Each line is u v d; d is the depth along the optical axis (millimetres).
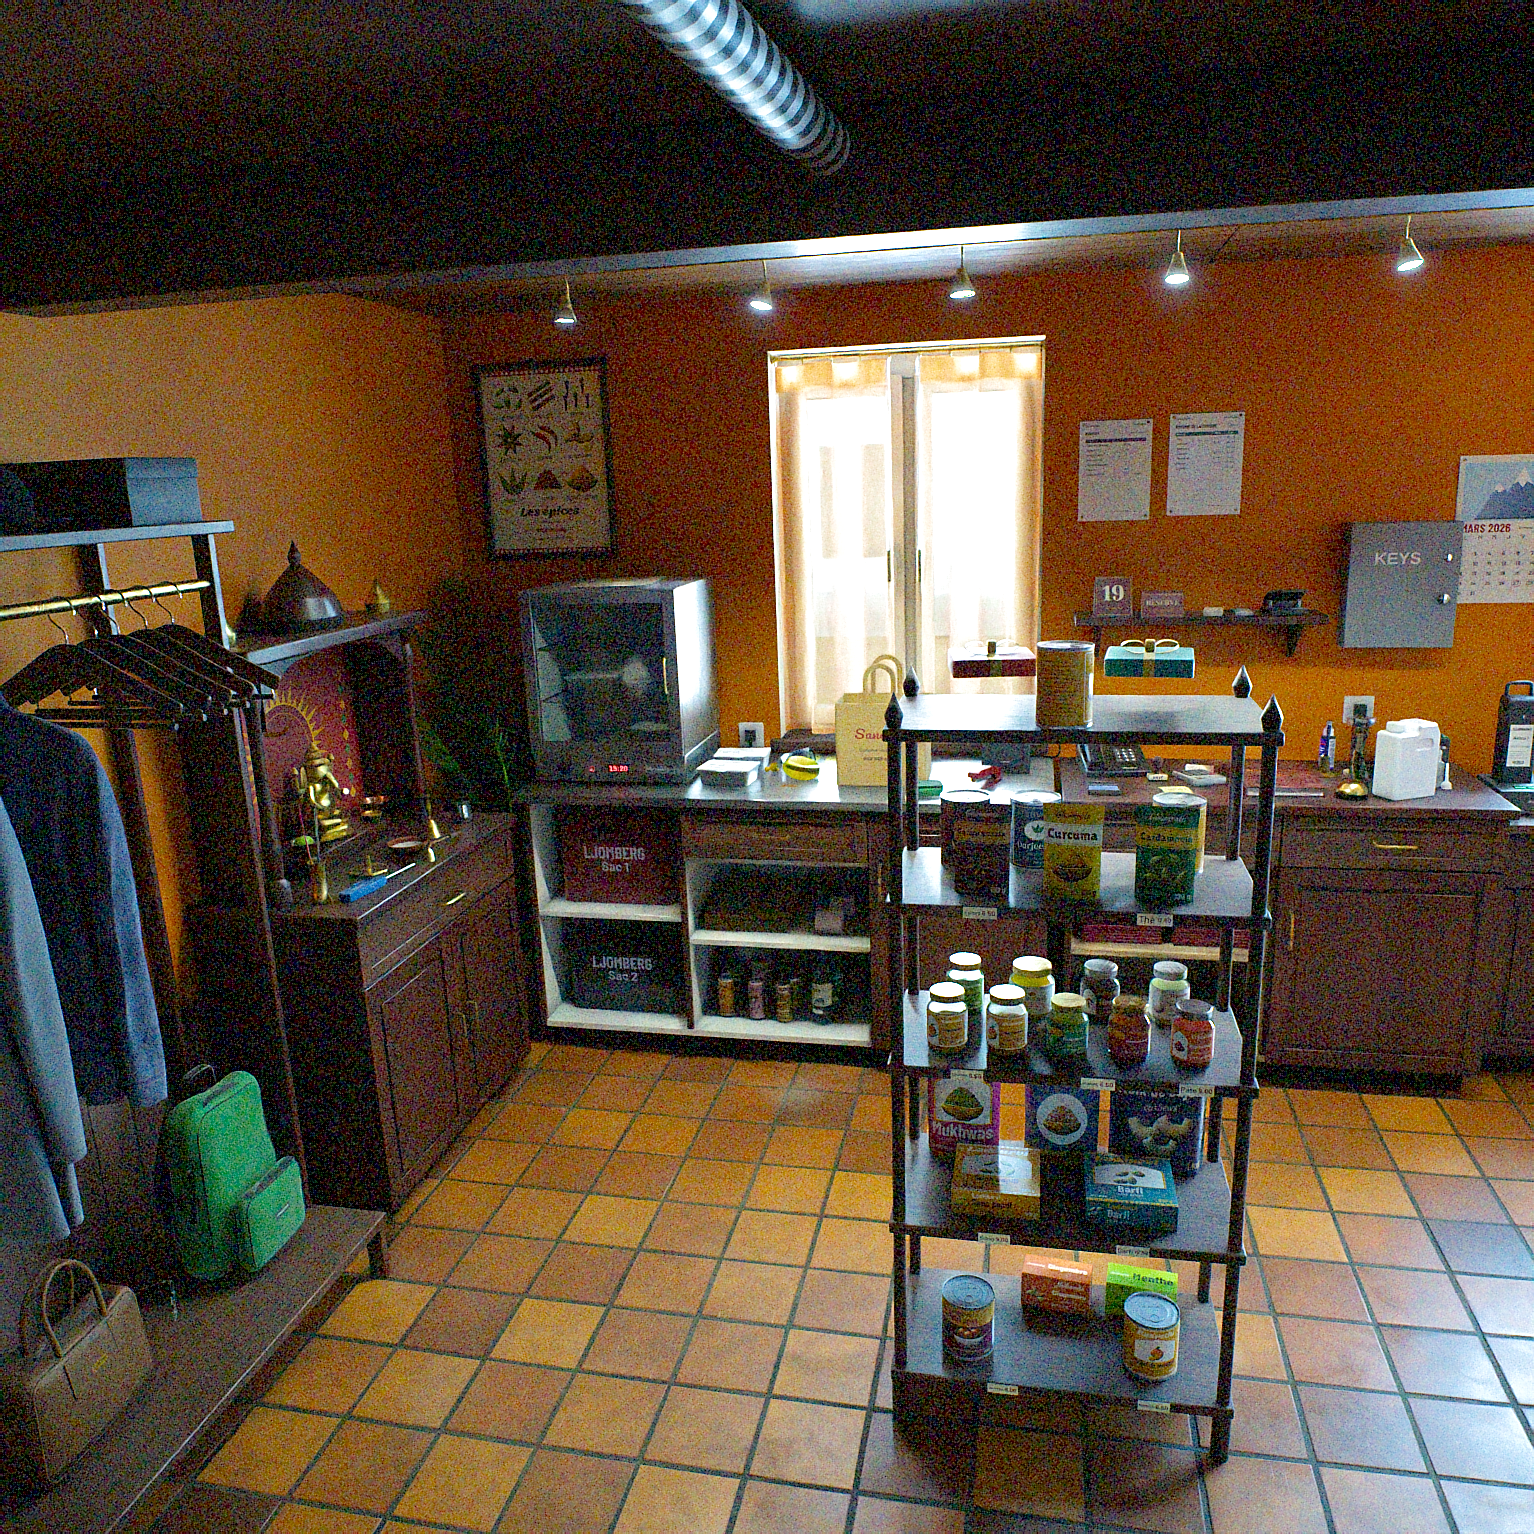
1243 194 1743
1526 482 3374
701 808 3529
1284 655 3630
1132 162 1764
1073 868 2001
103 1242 2545
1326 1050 3379
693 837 3561
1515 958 3338
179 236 2104
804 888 3978
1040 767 3718
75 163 1956
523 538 4040
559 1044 3892
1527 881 3280
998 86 1758
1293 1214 2867
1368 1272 2651
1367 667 3588
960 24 1505
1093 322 3514
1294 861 3264
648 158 1906
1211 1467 2149
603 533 3977
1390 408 3405
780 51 1480
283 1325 2367
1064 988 3513
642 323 3790
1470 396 3354
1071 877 2004
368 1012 2758
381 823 3272
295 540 3181
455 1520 2098
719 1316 2596
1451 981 3254
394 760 3447
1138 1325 2187
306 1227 2685
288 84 1627
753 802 3473
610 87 1700
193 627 2798
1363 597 3458
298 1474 2208
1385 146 1690
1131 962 3957
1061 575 3711
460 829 3350
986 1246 2800
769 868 4146
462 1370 2461
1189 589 3641
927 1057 2117
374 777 3475
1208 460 3538
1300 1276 2648
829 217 1871
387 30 1451
